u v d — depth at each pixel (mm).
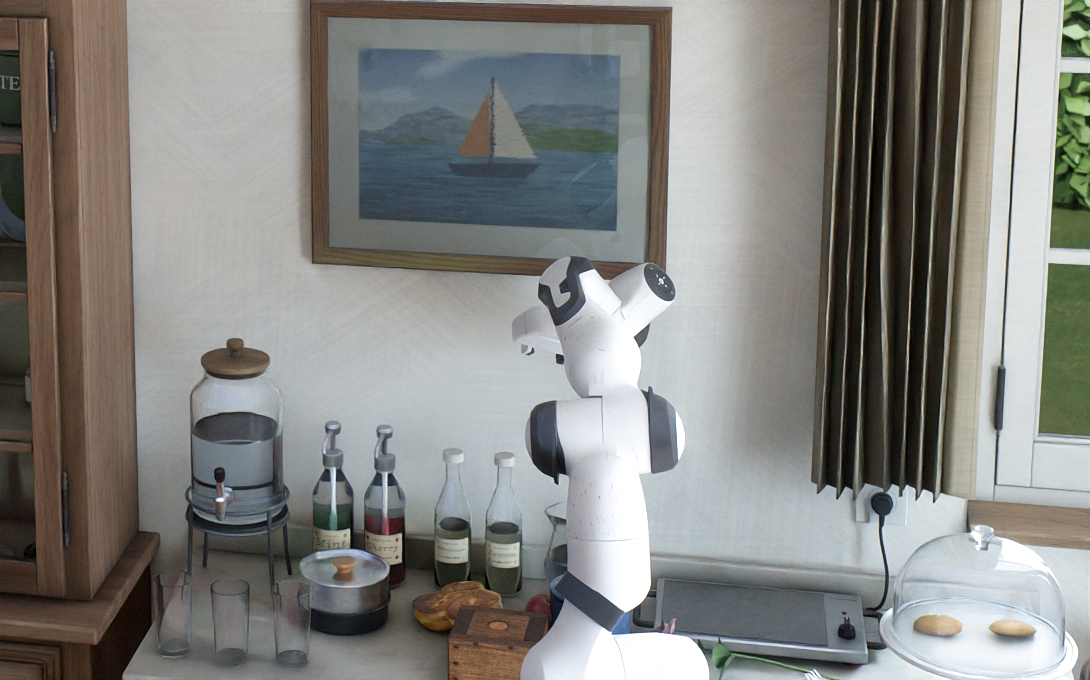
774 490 3693
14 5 3531
